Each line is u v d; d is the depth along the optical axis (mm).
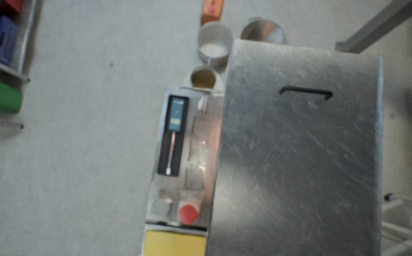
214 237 652
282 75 722
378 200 660
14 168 2237
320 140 690
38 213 2202
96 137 2258
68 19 2355
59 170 2234
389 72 2299
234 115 705
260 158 684
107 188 2218
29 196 2215
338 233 649
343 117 699
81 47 2331
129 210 2201
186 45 2329
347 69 722
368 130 692
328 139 690
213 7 2084
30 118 2275
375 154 681
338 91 712
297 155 684
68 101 2287
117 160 2239
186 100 1363
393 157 2232
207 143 1318
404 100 2276
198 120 1358
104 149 2248
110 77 2305
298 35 2333
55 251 2173
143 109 2278
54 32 2345
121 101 2285
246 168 680
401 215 2188
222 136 686
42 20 2355
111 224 2191
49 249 2175
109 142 2253
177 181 1330
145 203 2206
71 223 2193
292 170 677
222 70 2307
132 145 2250
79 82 2302
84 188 2219
